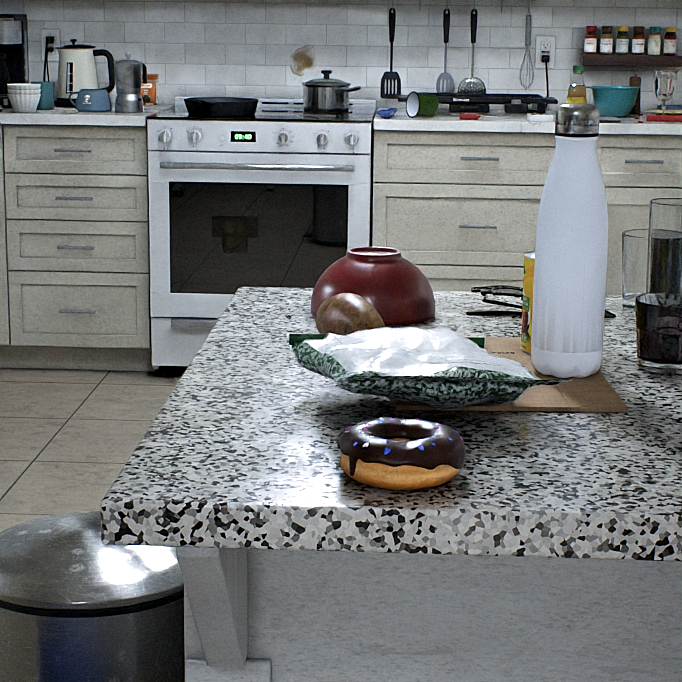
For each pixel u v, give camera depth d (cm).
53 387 513.7
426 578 138.2
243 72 565.4
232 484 114.2
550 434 128.9
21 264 524.1
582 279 143.7
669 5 552.6
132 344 528.3
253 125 505.3
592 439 127.5
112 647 179.3
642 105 560.7
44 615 177.8
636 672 139.2
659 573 137.0
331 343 139.3
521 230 513.7
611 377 149.3
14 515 384.2
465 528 109.1
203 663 140.0
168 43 564.5
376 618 139.3
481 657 139.6
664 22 553.9
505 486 114.6
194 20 562.2
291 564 138.6
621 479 116.7
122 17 563.2
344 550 110.0
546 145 506.5
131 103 519.4
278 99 562.0
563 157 143.1
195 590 123.2
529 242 514.5
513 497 112.0
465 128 503.6
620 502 111.2
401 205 513.9
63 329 529.1
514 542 109.1
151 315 520.4
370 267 174.0
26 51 552.2
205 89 567.4
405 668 140.2
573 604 138.0
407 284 173.7
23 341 530.0
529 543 109.1
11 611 179.6
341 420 132.4
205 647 133.9
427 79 562.6
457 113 540.1
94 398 499.9
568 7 554.5
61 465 426.5
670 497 112.5
